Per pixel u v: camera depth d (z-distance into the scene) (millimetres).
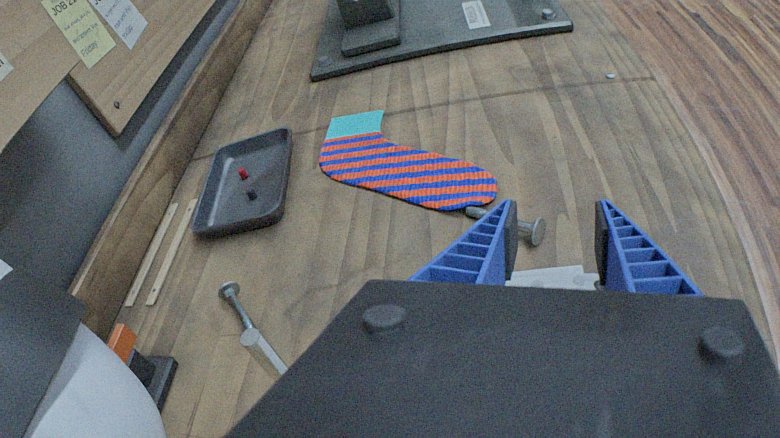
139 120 635
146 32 629
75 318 102
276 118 645
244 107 717
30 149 485
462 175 403
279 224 504
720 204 235
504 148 399
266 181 561
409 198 423
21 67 363
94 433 95
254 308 451
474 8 543
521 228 330
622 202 297
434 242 384
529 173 367
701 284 224
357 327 65
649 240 90
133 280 583
